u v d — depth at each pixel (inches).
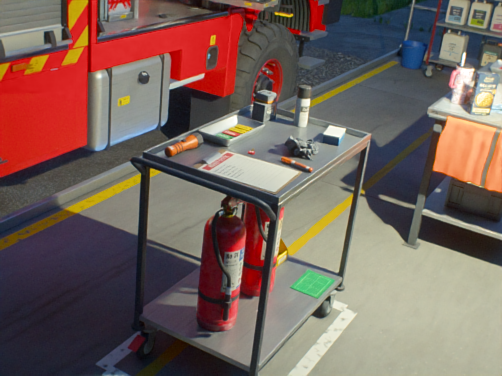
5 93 133.29
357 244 147.57
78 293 120.46
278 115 116.05
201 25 186.92
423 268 141.14
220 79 208.20
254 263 108.76
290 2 248.62
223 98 216.68
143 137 244.44
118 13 169.86
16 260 127.97
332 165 97.78
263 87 236.67
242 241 97.00
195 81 213.10
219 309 100.04
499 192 142.17
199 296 101.19
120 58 161.34
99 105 162.37
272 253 87.46
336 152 103.04
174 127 257.35
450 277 138.96
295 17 251.42
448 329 122.26
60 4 140.94
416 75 288.26
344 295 128.80
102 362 104.67
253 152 99.00
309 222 154.65
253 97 238.76
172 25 175.11
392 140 210.80
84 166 216.63
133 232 142.15
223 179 87.61
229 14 197.82
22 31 134.18
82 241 136.72
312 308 109.98
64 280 123.65
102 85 160.87
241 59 220.85
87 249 134.16
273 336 102.23
